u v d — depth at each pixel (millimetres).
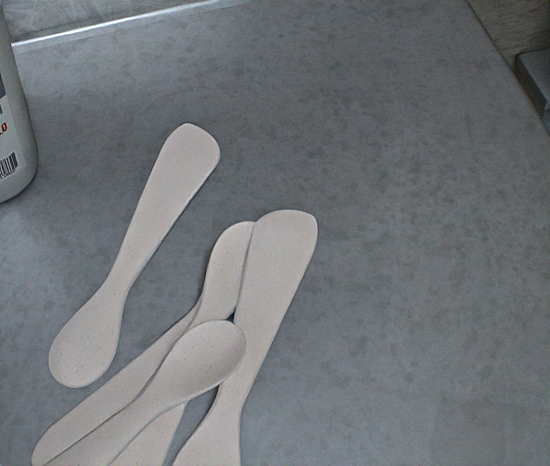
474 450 388
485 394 402
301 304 423
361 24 522
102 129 474
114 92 487
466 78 503
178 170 454
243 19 520
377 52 511
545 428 394
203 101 486
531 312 426
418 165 469
